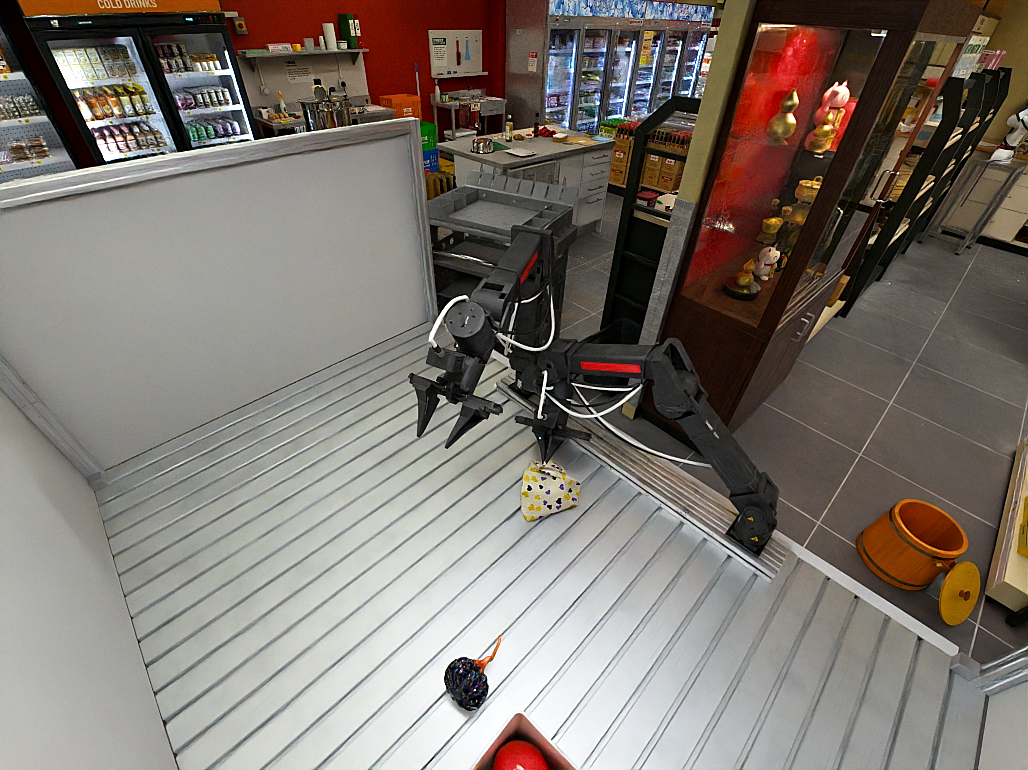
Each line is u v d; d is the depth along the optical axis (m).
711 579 0.838
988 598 1.694
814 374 2.795
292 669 0.708
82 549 0.736
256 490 0.975
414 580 0.828
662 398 0.767
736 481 0.787
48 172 3.654
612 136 5.220
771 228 1.644
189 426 1.104
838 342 3.081
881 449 2.309
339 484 0.993
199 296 0.979
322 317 1.226
